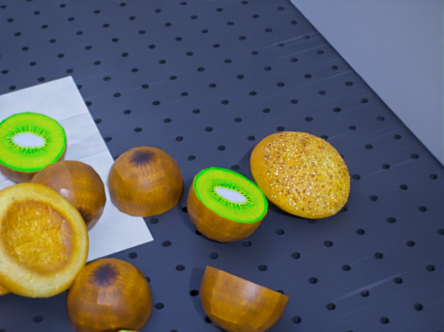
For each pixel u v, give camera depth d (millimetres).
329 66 835
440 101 712
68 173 672
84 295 627
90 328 630
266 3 910
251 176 741
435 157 746
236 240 675
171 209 720
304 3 882
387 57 766
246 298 596
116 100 816
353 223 700
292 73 831
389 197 718
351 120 783
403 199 715
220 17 897
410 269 666
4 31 898
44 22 905
